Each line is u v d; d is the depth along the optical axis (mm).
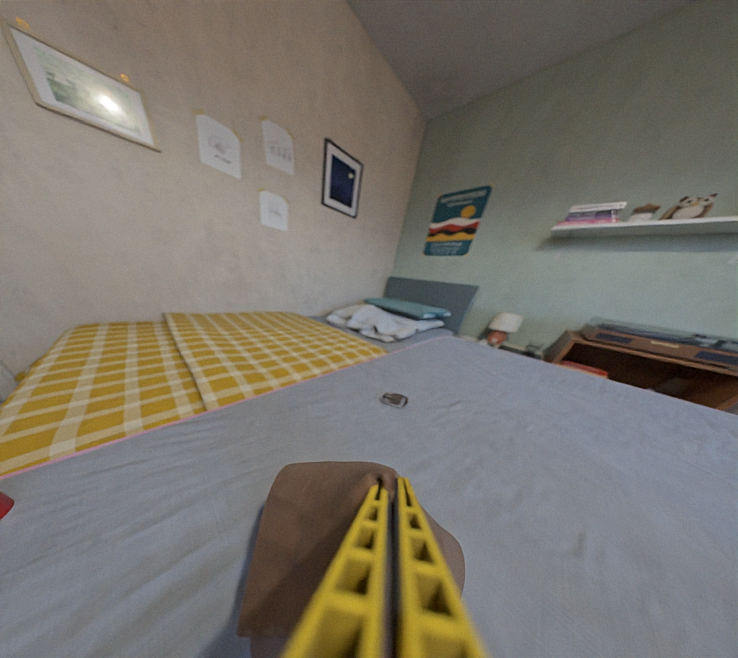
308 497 85
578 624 115
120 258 798
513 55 1019
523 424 291
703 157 838
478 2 849
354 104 1112
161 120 716
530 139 1159
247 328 876
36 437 308
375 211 1552
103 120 639
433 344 641
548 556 144
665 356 792
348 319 1310
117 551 119
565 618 116
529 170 1194
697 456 271
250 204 1002
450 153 1441
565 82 1025
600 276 1113
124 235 779
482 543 146
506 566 135
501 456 228
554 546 150
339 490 72
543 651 104
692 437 314
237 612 104
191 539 128
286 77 881
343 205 1338
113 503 141
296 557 68
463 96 1267
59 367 485
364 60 1049
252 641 65
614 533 164
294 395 289
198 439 200
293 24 824
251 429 220
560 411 340
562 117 1060
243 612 70
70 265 727
